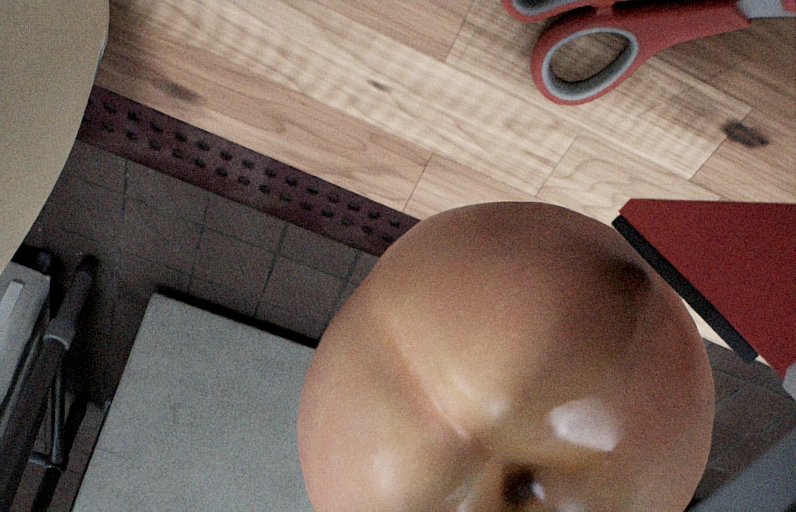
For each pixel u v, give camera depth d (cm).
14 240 29.7
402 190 42.9
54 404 185.6
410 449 12.1
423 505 12.2
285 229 161.5
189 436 163.3
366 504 12.6
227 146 144.2
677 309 13.1
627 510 12.7
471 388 11.6
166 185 155.3
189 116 40.6
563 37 33.8
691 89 36.2
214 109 40.1
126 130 143.9
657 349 12.3
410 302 12.3
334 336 13.6
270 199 153.6
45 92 29.3
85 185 157.9
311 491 14.1
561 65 36.0
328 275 171.1
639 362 12.0
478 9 34.3
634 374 12.0
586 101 36.2
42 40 28.5
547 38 34.1
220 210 159.1
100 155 151.0
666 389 12.4
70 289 168.5
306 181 148.8
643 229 11.6
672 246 10.9
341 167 42.1
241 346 177.5
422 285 12.3
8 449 148.9
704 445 13.3
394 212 152.6
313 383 13.8
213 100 39.6
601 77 35.5
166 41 37.3
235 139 41.4
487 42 35.5
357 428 12.5
